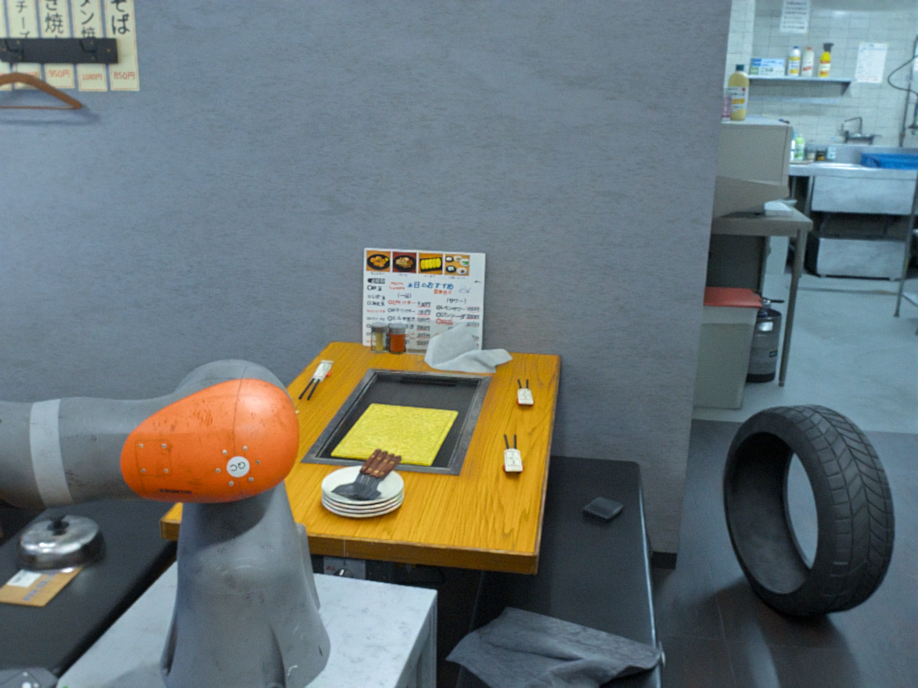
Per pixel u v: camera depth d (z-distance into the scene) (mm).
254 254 2772
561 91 2505
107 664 1277
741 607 2682
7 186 2823
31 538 2022
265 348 2858
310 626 1266
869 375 4757
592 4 2428
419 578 2807
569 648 1768
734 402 4242
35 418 1096
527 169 2581
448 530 1686
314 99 2608
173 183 2743
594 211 2589
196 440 1073
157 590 1461
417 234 2682
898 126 7141
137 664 1279
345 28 2538
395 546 1643
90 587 1957
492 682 1680
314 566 1694
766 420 2626
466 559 1630
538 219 2618
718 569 2886
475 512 1756
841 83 7105
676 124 2487
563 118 2526
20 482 1078
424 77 2547
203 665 1196
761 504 2926
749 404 4314
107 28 2630
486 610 1913
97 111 2710
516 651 1770
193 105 2663
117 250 2833
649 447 2773
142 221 2793
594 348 2707
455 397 2397
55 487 1091
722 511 3266
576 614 1900
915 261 7423
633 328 2672
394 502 1727
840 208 6770
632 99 2485
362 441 2098
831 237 6976
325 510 1752
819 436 2446
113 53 2634
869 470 2392
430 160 2612
